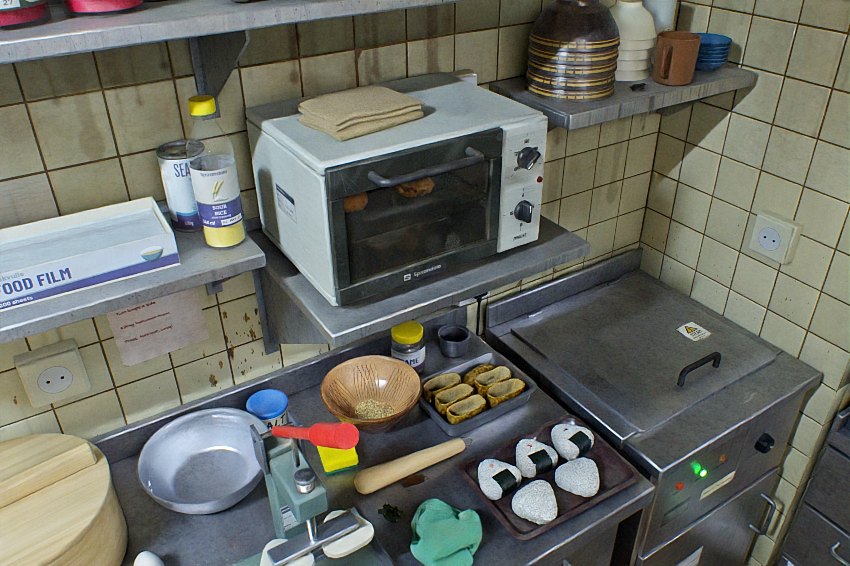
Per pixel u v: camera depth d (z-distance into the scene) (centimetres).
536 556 106.1
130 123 100.9
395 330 139.3
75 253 90.4
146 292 90.4
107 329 113.2
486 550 107.1
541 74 122.9
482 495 113.8
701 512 146.3
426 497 116.0
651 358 147.4
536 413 133.2
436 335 153.4
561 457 122.9
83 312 87.0
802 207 141.1
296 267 107.8
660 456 126.0
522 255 110.4
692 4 148.8
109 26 71.0
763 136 143.8
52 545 91.7
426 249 105.9
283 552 90.2
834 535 159.4
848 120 128.1
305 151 88.3
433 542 103.3
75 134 97.5
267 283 120.8
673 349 150.0
